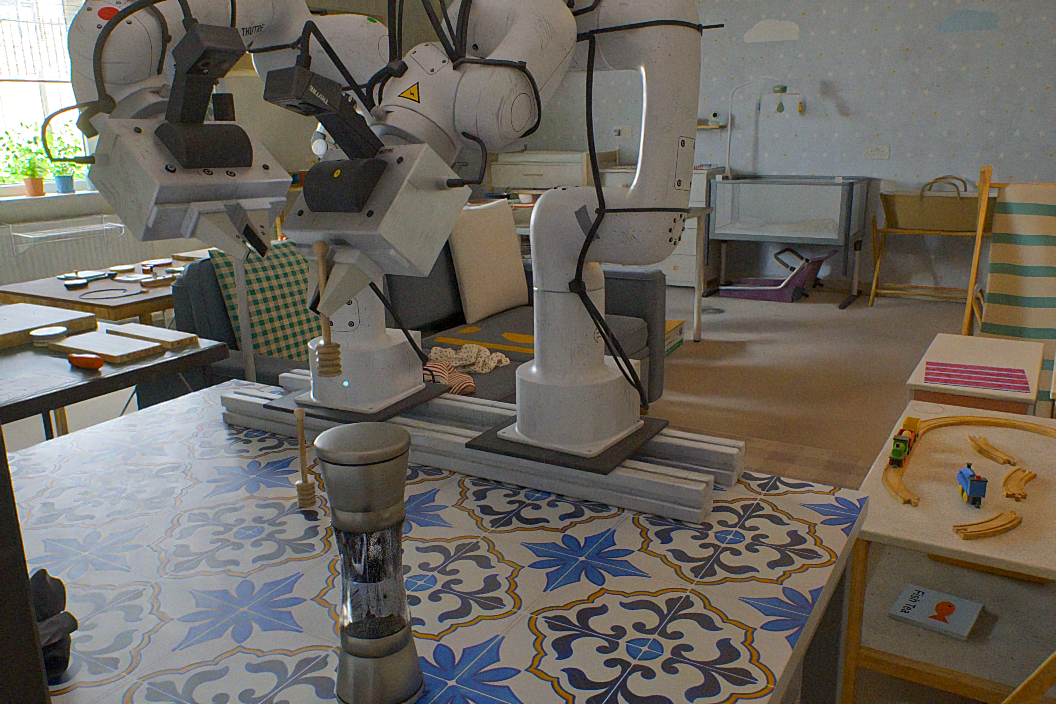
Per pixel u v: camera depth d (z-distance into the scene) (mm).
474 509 950
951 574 2184
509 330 3384
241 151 779
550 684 656
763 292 5970
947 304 5768
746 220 6174
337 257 712
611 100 6746
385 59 958
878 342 4869
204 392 1382
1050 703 1710
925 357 2897
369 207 693
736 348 4805
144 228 733
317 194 720
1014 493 1915
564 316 968
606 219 907
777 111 5988
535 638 714
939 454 2167
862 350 4714
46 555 870
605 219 908
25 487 1034
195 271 2550
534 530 900
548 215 950
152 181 711
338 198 703
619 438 1009
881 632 1948
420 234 699
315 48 958
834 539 869
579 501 965
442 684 659
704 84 6355
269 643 715
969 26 5445
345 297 714
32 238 4380
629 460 969
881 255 5783
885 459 2142
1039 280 3425
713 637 711
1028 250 3456
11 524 137
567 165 7019
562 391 967
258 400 1203
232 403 1220
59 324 2247
